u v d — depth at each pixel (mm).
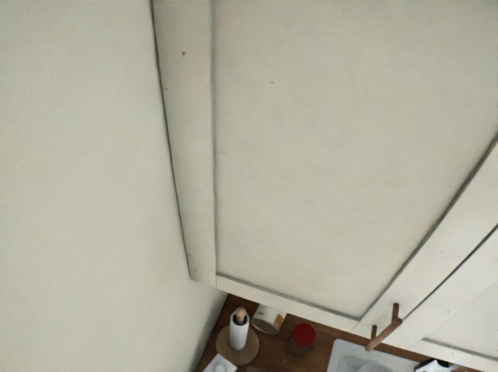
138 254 442
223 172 442
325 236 464
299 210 444
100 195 321
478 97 255
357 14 247
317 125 340
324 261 507
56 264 283
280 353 1139
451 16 219
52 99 224
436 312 490
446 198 344
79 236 306
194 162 435
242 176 435
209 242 567
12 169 208
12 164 207
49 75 214
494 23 210
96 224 328
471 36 223
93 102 269
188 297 748
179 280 649
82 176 286
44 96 216
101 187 319
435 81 261
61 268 291
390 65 267
